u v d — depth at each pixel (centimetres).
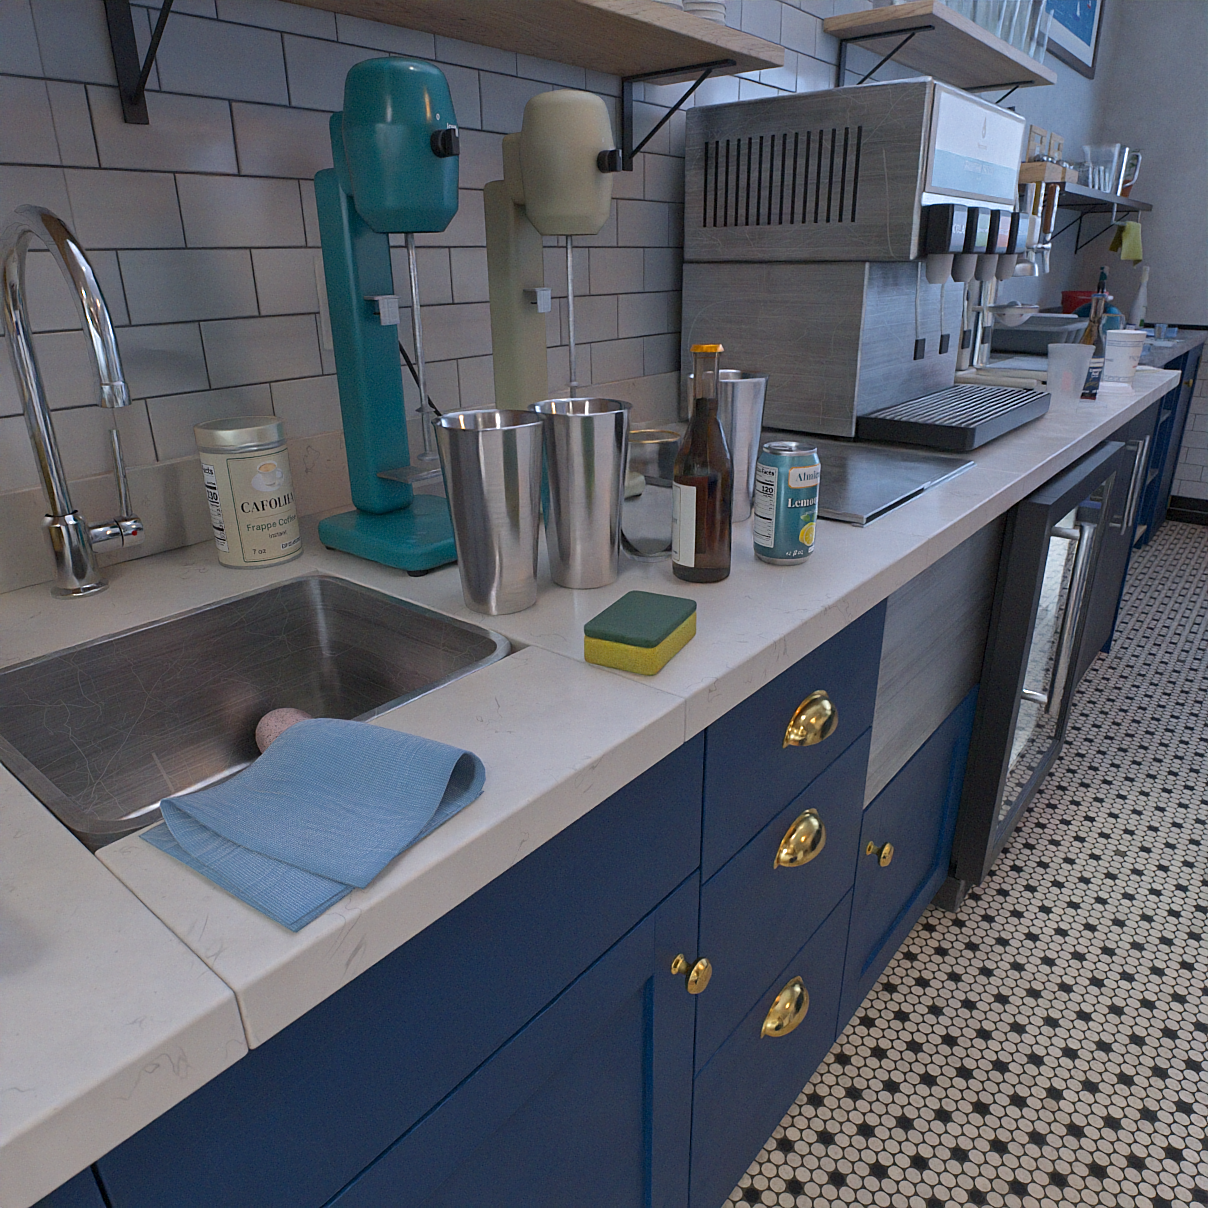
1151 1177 118.6
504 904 57.1
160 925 42.7
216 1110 42.5
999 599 142.5
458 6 100.5
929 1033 142.7
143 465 96.3
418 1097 54.7
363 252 89.5
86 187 86.6
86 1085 34.2
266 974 39.9
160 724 81.6
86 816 51.3
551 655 71.6
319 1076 47.5
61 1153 33.8
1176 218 379.0
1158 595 325.2
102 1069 34.8
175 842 48.4
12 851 48.2
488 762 56.4
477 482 73.9
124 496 88.5
